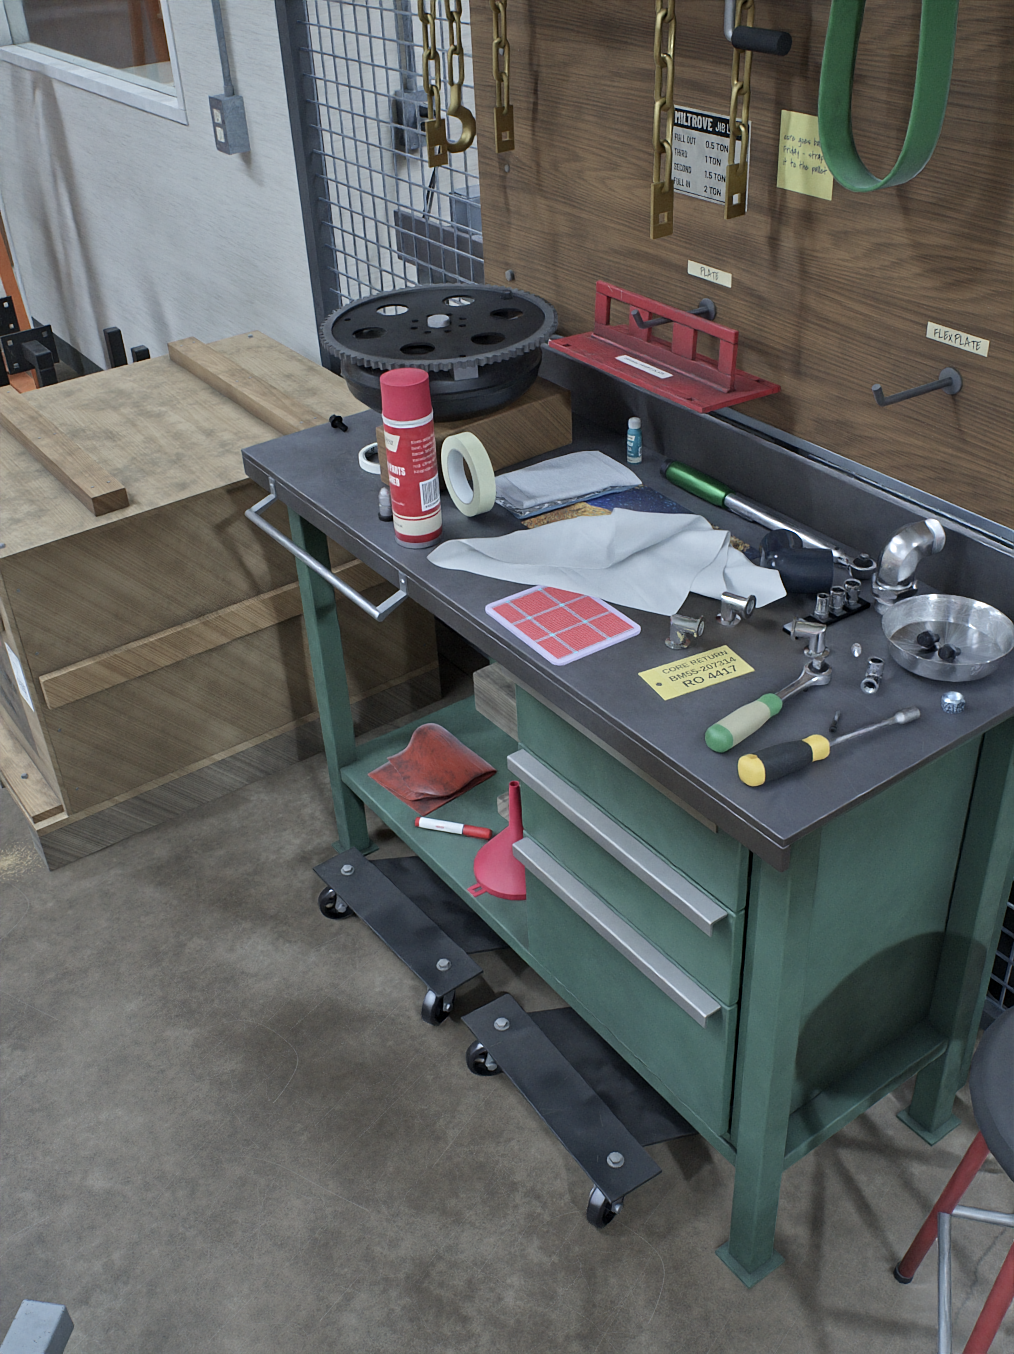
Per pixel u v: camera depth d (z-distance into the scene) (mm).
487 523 1869
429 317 1982
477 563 1774
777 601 1662
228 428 2634
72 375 4780
